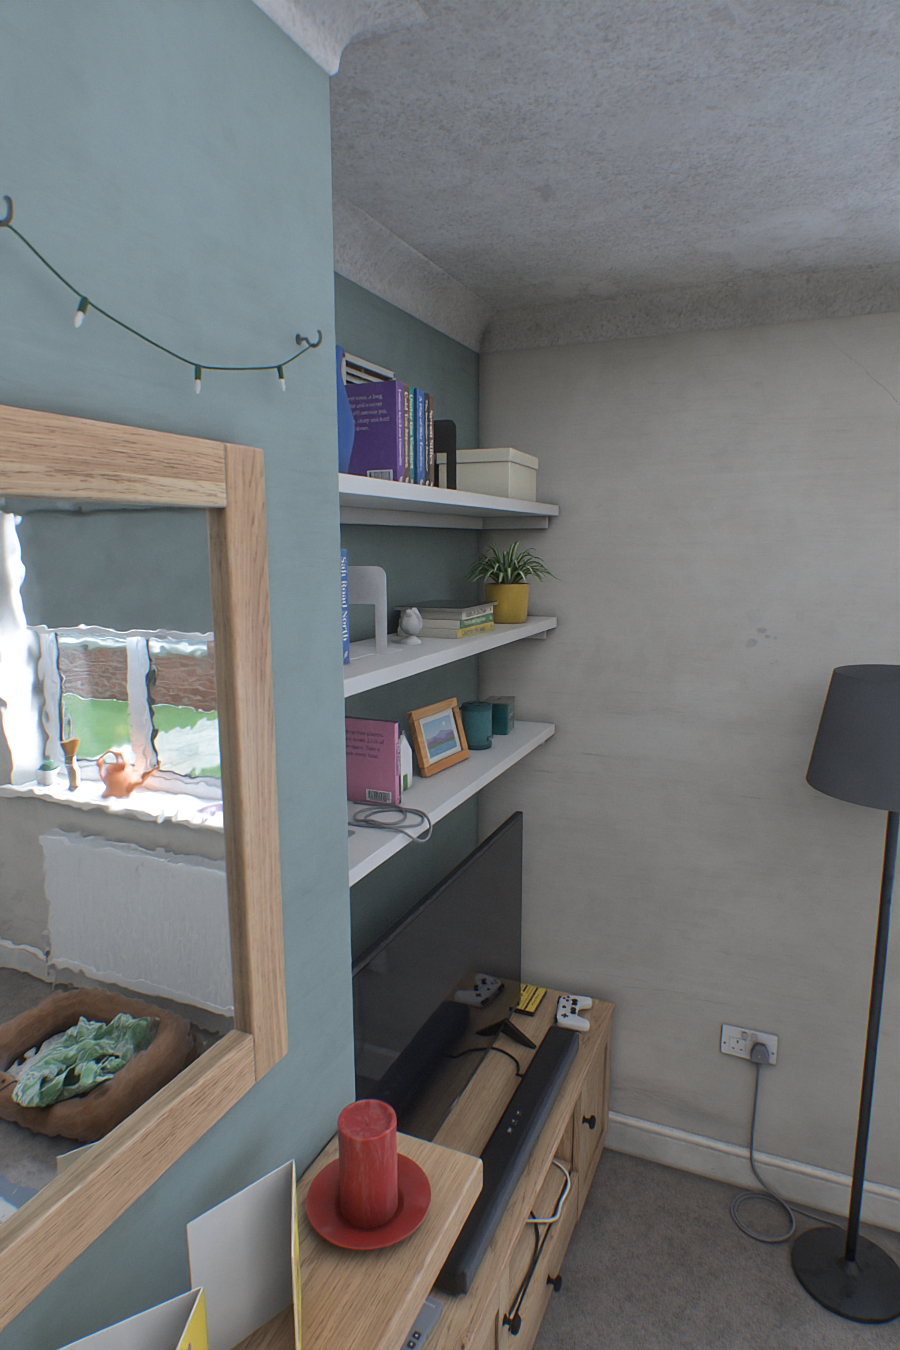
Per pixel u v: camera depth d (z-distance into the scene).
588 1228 2.163
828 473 1.948
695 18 0.936
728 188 1.393
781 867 2.134
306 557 0.926
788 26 0.949
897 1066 2.090
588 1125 2.181
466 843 2.400
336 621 0.994
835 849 2.072
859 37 0.969
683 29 0.956
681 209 1.482
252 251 0.803
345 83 1.069
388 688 1.881
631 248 1.680
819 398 1.931
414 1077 1.642
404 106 1.127
